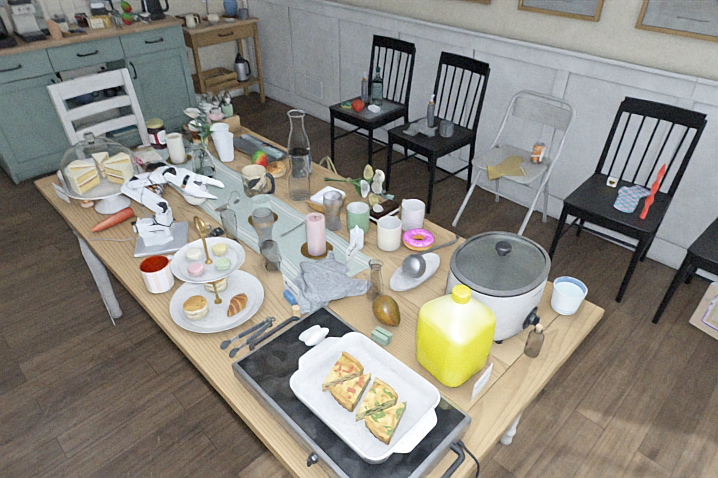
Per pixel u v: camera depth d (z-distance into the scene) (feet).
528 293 3.972
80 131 8.312
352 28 12.238
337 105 11.524
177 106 13.395
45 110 11.176
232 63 15.692
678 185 8.032
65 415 6.458
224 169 6.870
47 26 10.584
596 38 8.303
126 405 6.583
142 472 5.830
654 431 6.270
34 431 6.269
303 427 3.370
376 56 12.055
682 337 7.576
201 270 4.199
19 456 5.994
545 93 9.344
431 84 11.203
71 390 6.778
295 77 14.767
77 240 9.648
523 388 3.881
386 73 12.054
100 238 5.533
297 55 14.256
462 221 10.197
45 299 8.270
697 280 8.672
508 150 9.564
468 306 3.550
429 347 3.695
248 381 3.705
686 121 7.655
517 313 4.062
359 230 5.322
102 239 5.505
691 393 6.740
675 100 7.838
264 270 5.073
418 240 5.315
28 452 6.036
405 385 3.618
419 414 3.430
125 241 5.487
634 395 6.713
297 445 3.486
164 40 12.362
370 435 3.299
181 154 6.941
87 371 7.044
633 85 8.151
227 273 4.213
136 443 6.134
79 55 11.093
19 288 8.496
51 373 7.015
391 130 10.346
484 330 3.549
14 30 10.935
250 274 4.931
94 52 11.352
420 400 3.522
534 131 9.844
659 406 6.571
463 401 3.784
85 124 13.257
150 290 4.754
